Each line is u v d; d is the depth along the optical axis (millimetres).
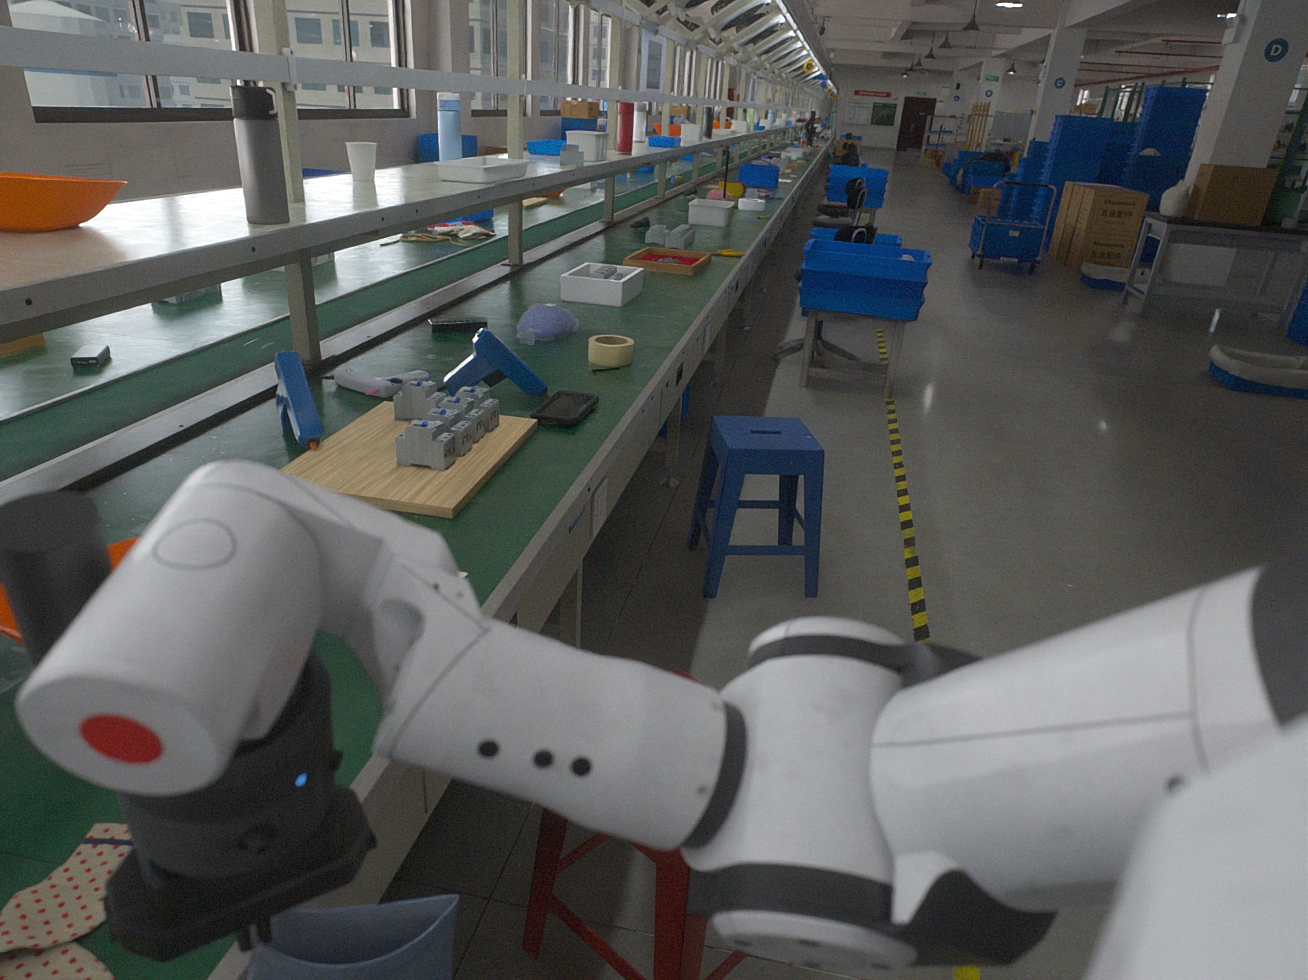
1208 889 93
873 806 327
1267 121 7915
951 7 15475
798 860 316
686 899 1138
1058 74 15500
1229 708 222
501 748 327
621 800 338
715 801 349
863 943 304
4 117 4608
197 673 275
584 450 1518
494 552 1167
